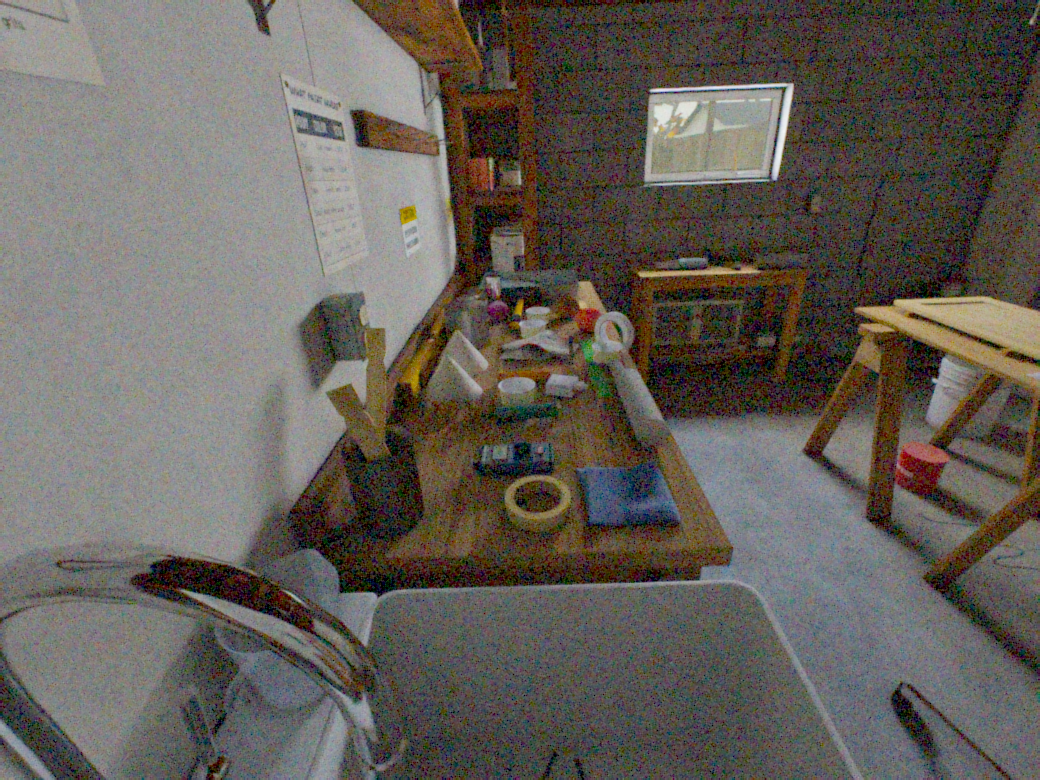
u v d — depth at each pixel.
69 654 0.309
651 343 3.031
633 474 0.760
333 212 0.760
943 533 1.724
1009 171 2.618
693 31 2.411
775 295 2.975
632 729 0.673
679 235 2.866
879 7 2.361
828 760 0.414
